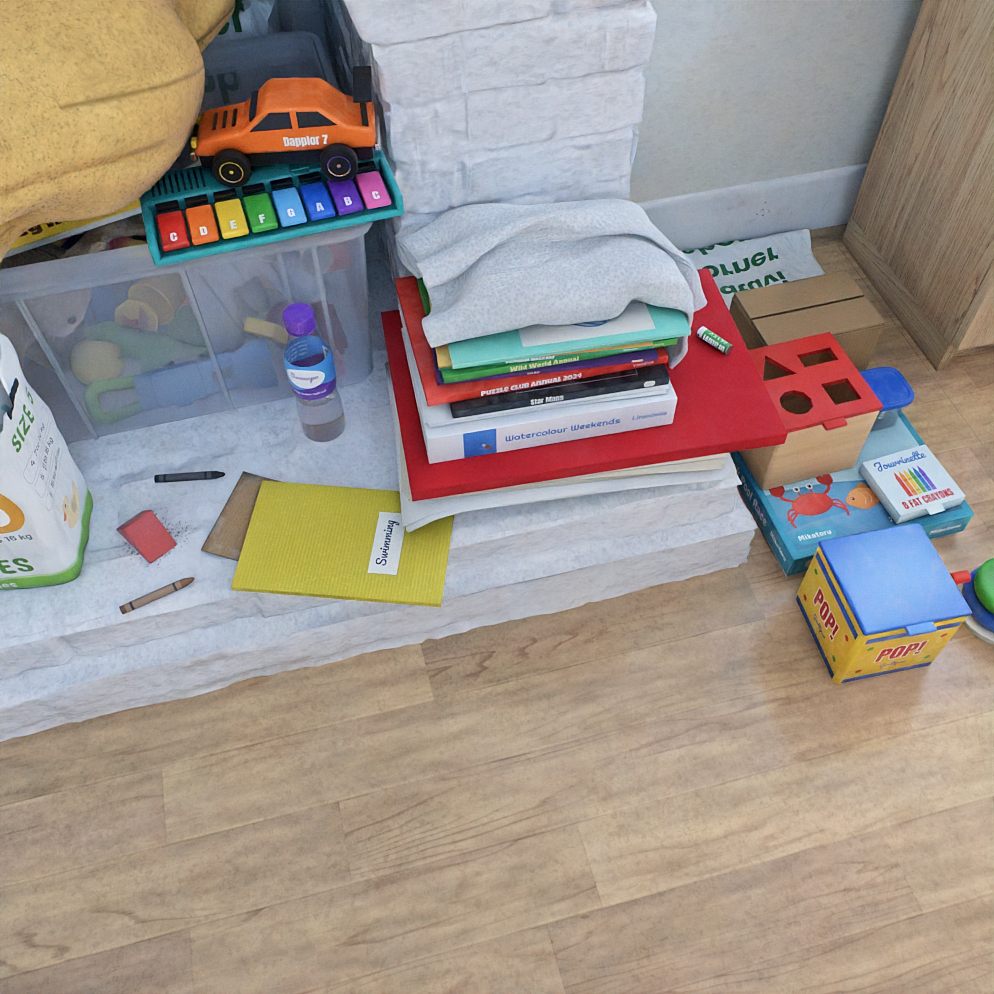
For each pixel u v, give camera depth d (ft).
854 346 5.002
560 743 4.011
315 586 3.771
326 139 3.497
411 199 3.925
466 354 3.630
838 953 3.530
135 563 3.883
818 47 5.012
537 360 3.667
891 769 3.938
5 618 3.752
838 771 3.934
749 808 3.847
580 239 3.756
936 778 3.915
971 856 3.732
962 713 4.081
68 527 3.727
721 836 3.782
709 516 4.279
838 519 4.455
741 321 5.038
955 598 3.880
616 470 3.835
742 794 3.880
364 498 4.023
